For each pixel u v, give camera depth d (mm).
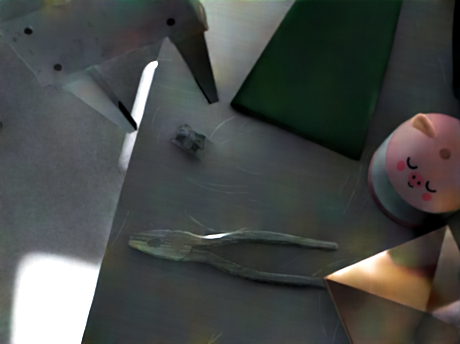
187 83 712
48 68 574
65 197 1626
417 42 706
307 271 697
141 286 701
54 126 1637
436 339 646
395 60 706
